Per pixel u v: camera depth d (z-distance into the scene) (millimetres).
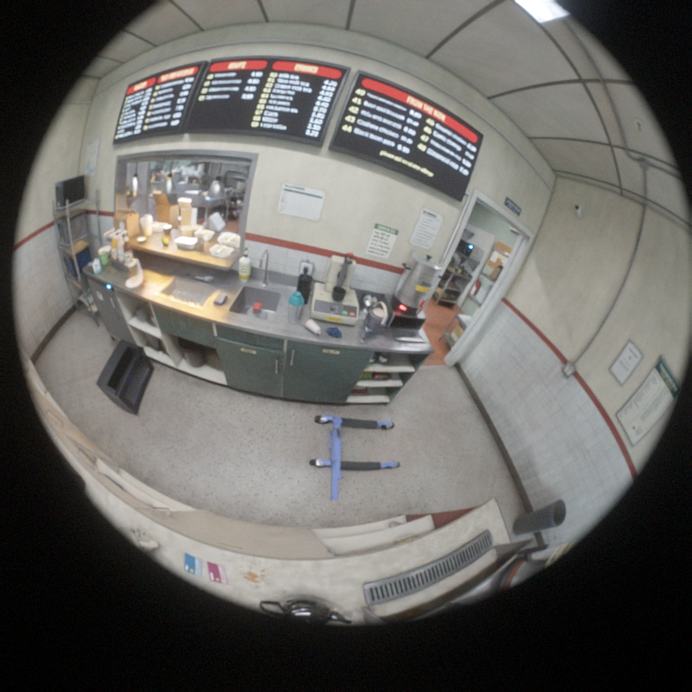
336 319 1239
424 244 1461
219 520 277
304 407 1459
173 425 779
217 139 862
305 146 1016
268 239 1284
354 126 940
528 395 1268
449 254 1527
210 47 396
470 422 1630
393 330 1359
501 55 353
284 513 597
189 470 565
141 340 1018
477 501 739
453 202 1317
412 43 586
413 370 1411
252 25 381
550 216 1369
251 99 736
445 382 2166
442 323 3529
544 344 1292
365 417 1533
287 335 1032
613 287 627
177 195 3335
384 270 1534
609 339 592
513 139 1043
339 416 1480
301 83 742
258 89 707
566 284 1162
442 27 347
